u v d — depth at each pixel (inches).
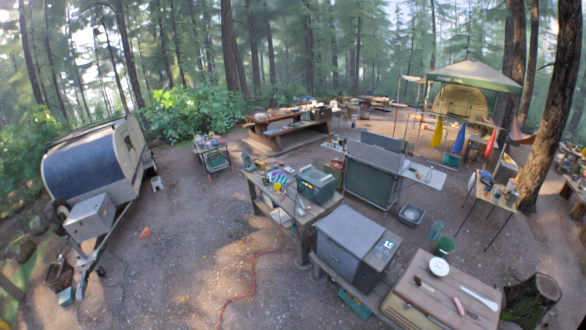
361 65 846.47
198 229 91.50
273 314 50.85
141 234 82.51
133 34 408.20
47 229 70.68
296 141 202.92
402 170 77.55
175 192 126.68
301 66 581.70
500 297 18.91
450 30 828.51
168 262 69.55
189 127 246.44
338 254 46.90
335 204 62.97
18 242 38.54
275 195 68.98
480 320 17.28
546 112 45.10
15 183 79.40
